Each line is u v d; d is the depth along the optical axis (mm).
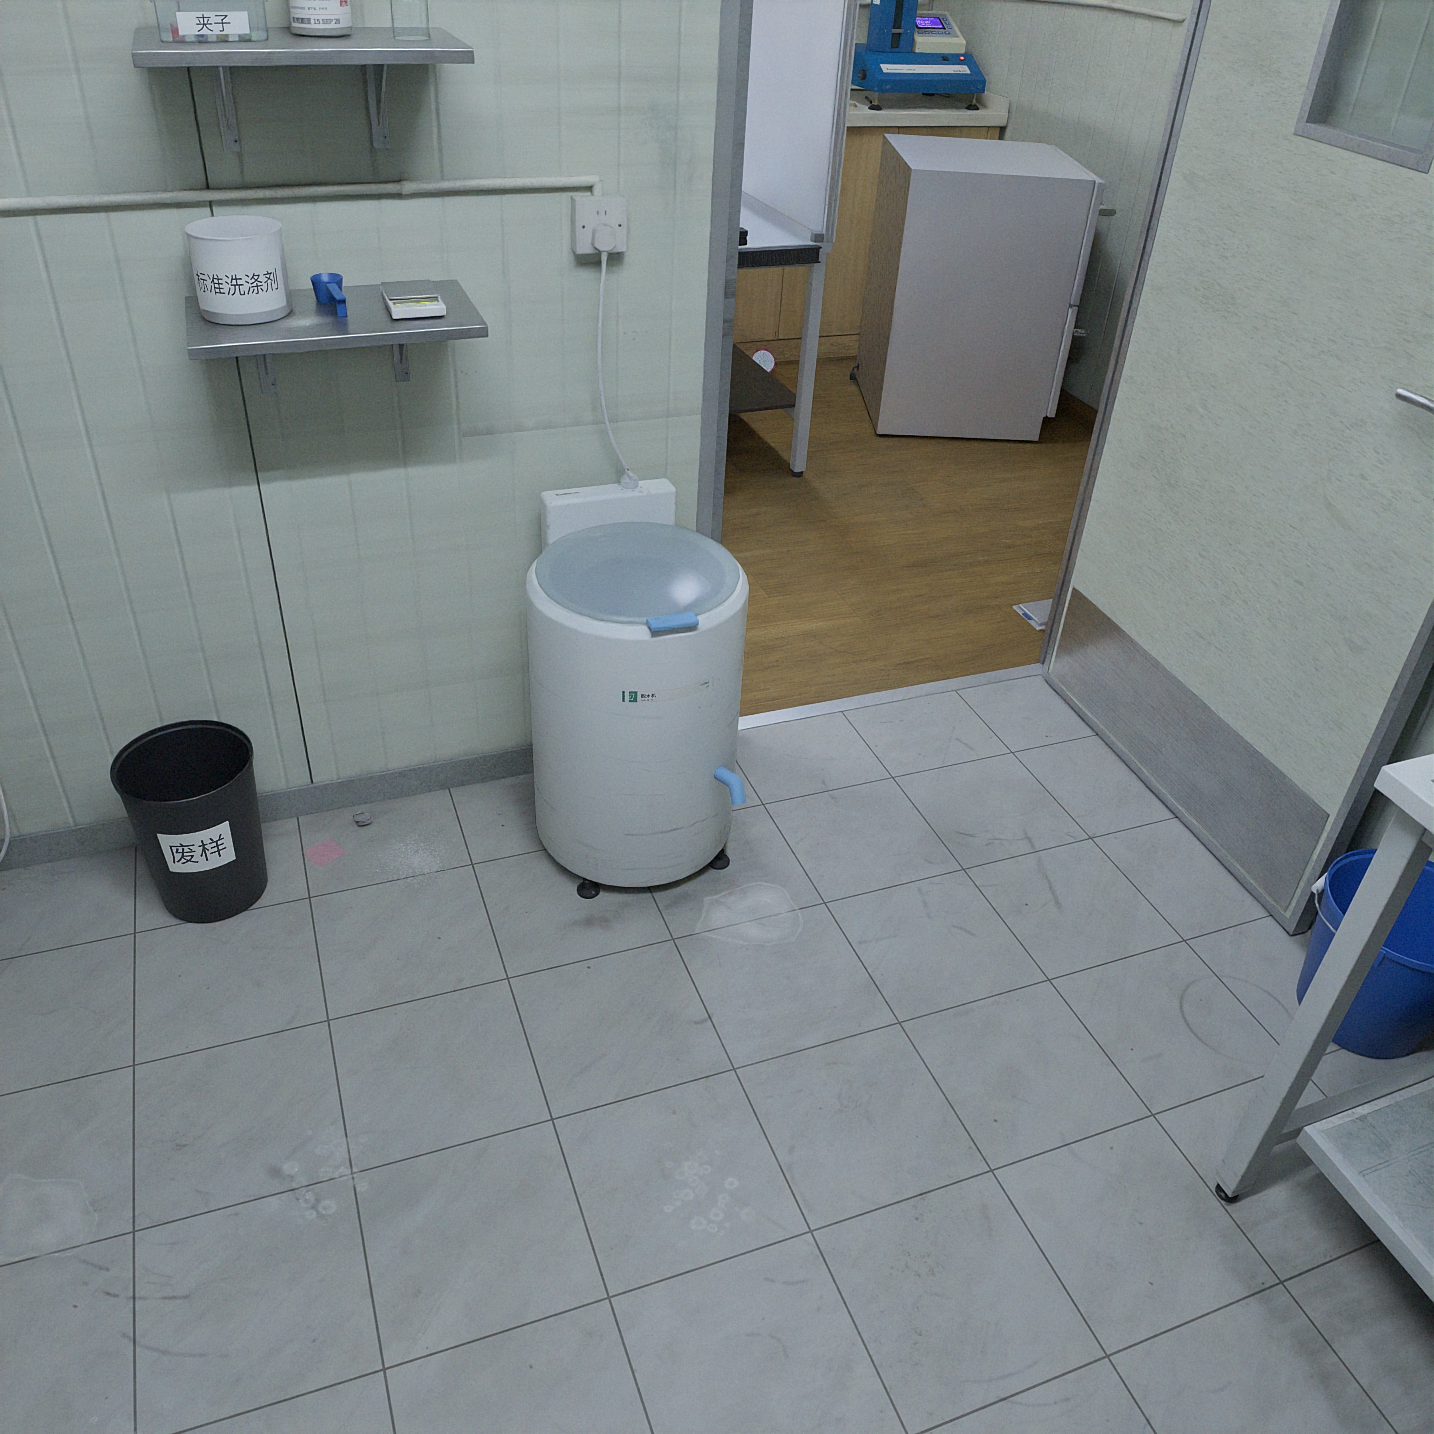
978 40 4501
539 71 1776
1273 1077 1622
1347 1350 1590
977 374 3978
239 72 1638
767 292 4492
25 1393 1455
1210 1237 1722
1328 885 1970
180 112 1640
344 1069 1885
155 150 1655
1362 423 1906
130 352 1791
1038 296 3832
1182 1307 1633
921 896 2276
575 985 2053
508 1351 1540
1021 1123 1870
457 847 2319
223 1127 1786
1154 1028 2039
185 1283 1586
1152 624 2487
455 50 1510
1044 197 3654
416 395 1987
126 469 1884
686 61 1842
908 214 3673
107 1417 1440
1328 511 2000
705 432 2217
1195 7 2141
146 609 2025
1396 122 1921
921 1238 1702
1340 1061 1998
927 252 3742
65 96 1580
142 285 1745
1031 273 3789
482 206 1856
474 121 1783
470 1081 1880
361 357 1920
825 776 2560
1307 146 1920
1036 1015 2051
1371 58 1941
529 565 2245
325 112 1705
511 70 1762
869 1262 1668
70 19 1534
